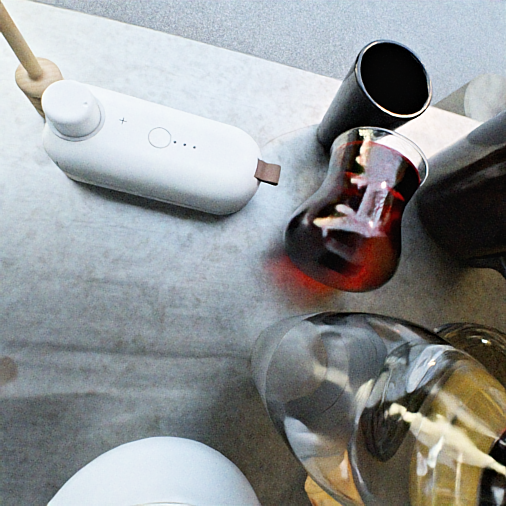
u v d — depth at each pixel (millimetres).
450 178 186
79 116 132
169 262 174
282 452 175
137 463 116
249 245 186
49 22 176
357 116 158
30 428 149
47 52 174
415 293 206
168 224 177
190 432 165
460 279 216
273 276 186
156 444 129
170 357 168
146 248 173
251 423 173
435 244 215
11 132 165
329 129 185
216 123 160
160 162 149
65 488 116
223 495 112
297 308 187
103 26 183
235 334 177
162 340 168
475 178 169
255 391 176
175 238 177
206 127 157
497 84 1049
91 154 144
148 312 169
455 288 214
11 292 155
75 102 132
